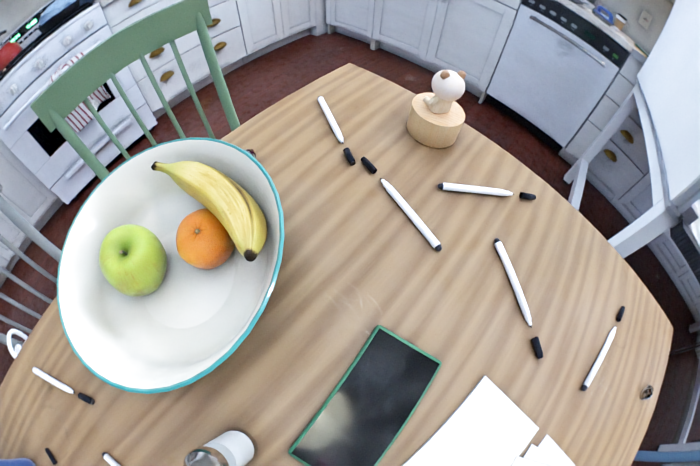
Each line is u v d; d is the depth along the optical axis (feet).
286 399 0.788
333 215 1.057
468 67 4.628
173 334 0.829
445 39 4.475
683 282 2.921
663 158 1.172
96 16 2.219
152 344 0.788
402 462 0.699
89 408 0.706
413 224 1.043
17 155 2.421
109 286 0.840
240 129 1.261
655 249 3.581
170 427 0.722
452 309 0.908
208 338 0.811
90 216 0.790
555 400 0.745
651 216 1.205
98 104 3.233
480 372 0.814
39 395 0.680
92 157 1.445
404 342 0.836
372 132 1.246
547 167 4.434
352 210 1.066
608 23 1.949
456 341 0.862
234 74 5.501
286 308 0.911
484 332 0.871
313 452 0.691
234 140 1.230
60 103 1.046
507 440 0.693
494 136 4.692
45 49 1.866
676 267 3.020
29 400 0.654
